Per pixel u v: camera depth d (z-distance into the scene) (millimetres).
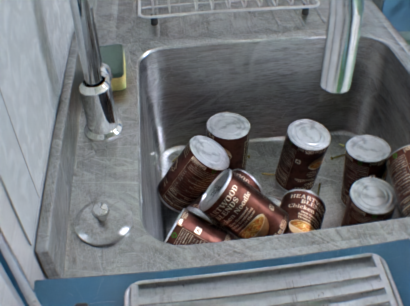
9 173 402
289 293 407
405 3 2311
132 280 426
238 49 849
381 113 881
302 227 725
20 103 451
